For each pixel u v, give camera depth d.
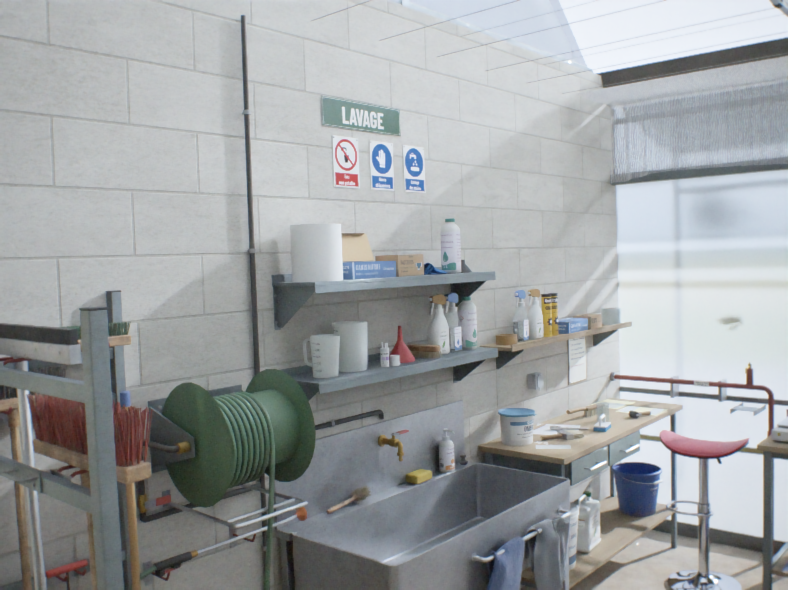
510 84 4.079
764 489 3.810
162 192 2.498
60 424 1.515
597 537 4.084
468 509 3.633
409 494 3.303
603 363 4.918
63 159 2.244
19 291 2.148
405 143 3.425
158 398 2.488
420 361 3.191
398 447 3.210
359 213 3.203
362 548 3.080
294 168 2.930
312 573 2.727
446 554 2.668
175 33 2.529
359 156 3.201
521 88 4.162
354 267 2.917
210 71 2.636
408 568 2.512
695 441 4.107
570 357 4.572
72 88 2.262
